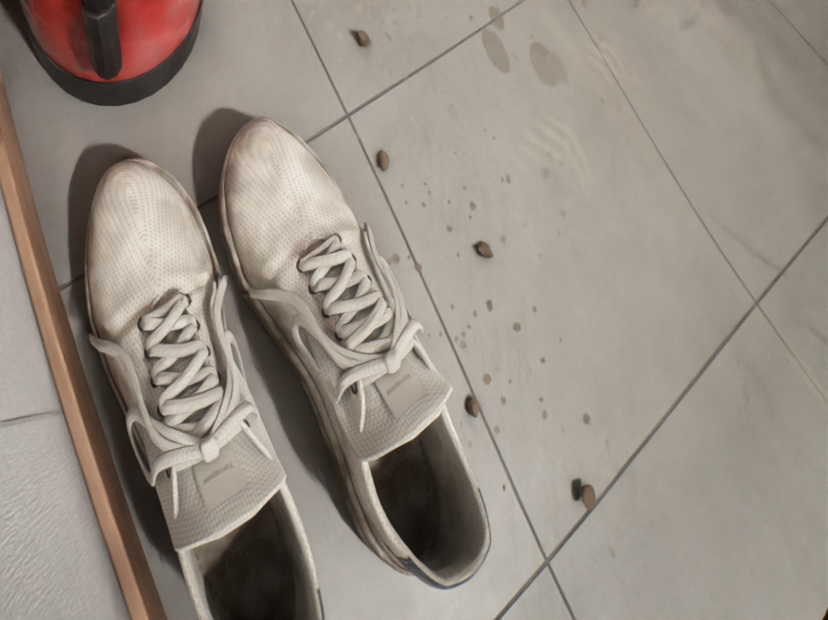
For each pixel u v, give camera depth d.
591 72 0.436
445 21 0.438
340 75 0.409
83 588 0.170
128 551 0.235
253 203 0.318
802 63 0.469
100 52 0.283
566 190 0.390
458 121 0.404
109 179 0.313
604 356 0.343
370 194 0.376
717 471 0.319
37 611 0.124
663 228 0.385
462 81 0.418
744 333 0.358
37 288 0.271
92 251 0.306
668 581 0.292
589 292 0.360
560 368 0.338
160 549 0.283
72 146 0.369
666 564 0.296
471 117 0.406
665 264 0.374
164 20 0.327
